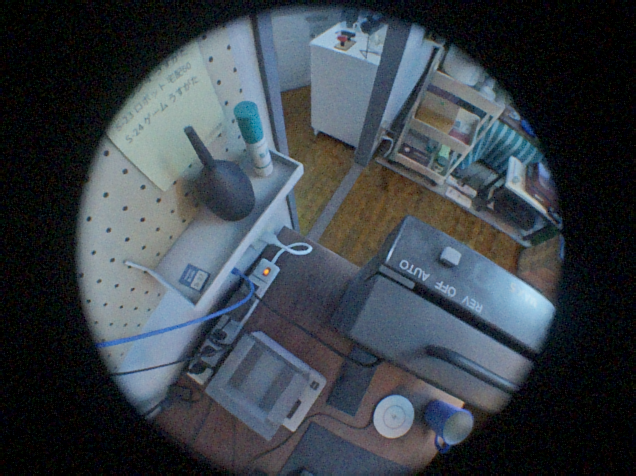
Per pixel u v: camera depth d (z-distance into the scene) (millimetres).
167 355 395
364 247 1353
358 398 464
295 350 502
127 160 153
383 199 1467
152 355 346
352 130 1415
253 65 236
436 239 239
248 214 252
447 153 1415
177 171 204
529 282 1300
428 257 232
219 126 222
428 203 1470
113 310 206
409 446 436
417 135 1528
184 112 175
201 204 265
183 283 234
